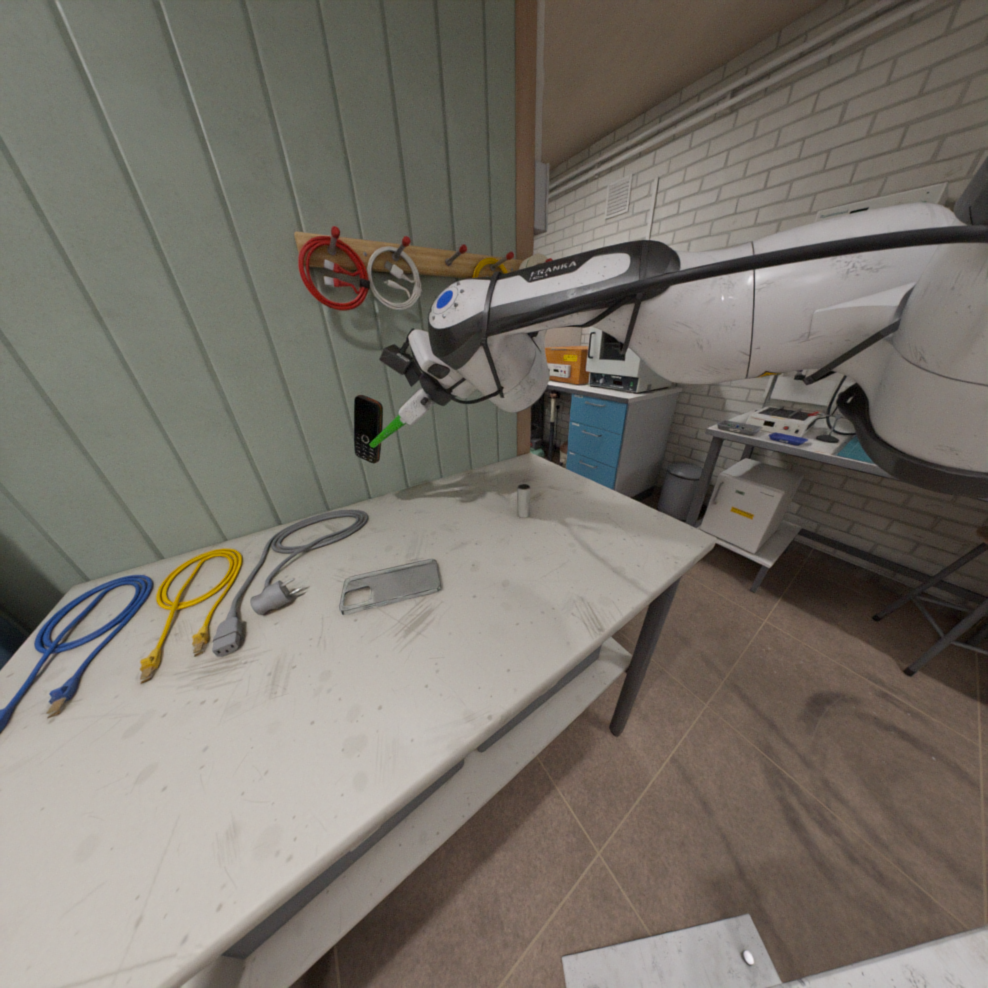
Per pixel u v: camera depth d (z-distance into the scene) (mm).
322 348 566
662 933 630
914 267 170
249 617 419
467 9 495
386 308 601
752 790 832
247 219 447
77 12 313
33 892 203
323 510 681
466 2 491
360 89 461
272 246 474
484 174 608
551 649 370
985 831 738
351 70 447
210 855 220
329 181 482
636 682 798
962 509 1218
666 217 1814
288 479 616
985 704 997
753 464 1569
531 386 378
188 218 414
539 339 390
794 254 100
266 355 522
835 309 189
